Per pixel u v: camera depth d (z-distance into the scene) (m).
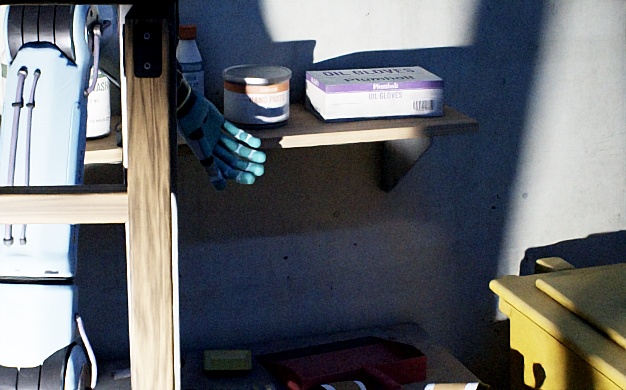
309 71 2.282
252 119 2.139
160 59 1.044
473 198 2.520
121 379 2.277
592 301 2.220
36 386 1.403
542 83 2.500
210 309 2.394
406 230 2.489
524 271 2.611
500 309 2.480
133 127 1.051
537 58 2.480
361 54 2.351
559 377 2.198
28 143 1.448
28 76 1.468
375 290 2.504
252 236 2.381
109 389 2.237
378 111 2.217
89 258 2.284
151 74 1.045
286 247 2.411
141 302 1.071
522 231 2.582
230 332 2.422
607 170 2.611
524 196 2.557
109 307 2.323
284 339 2.460
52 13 1.473
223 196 2.338
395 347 2.386
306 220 2.409
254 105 2.132
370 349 2.410
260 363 2.353
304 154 2.369
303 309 2.461
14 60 1.487
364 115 2.211
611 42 2.528
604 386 2.057
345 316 2.497
